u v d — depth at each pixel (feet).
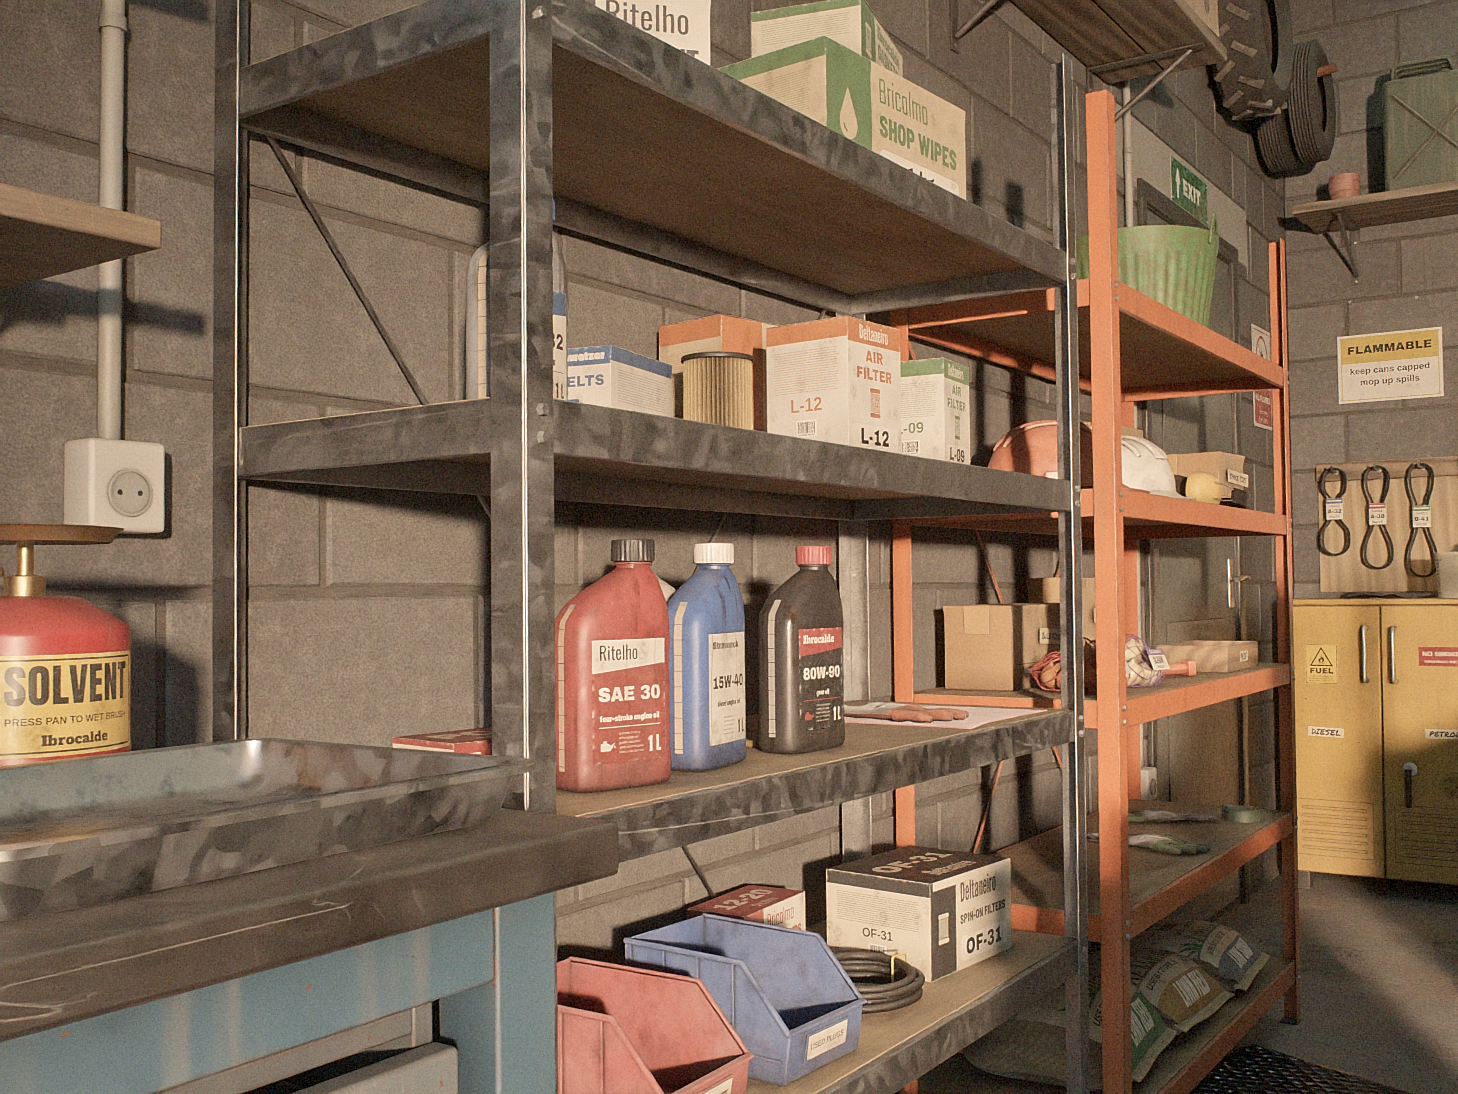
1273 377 10.106
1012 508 6.912
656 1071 4.706
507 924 2.332
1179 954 9.061
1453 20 15.430
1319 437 16.175
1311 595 16.193
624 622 4.198
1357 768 14.389
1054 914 7.314
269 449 4.108
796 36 5.757
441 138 4.806
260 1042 1.927
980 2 9.308
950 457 6.069
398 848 2.205
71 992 1.615
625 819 3.823
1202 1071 8.240
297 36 4.656
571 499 5.553
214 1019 1.867
